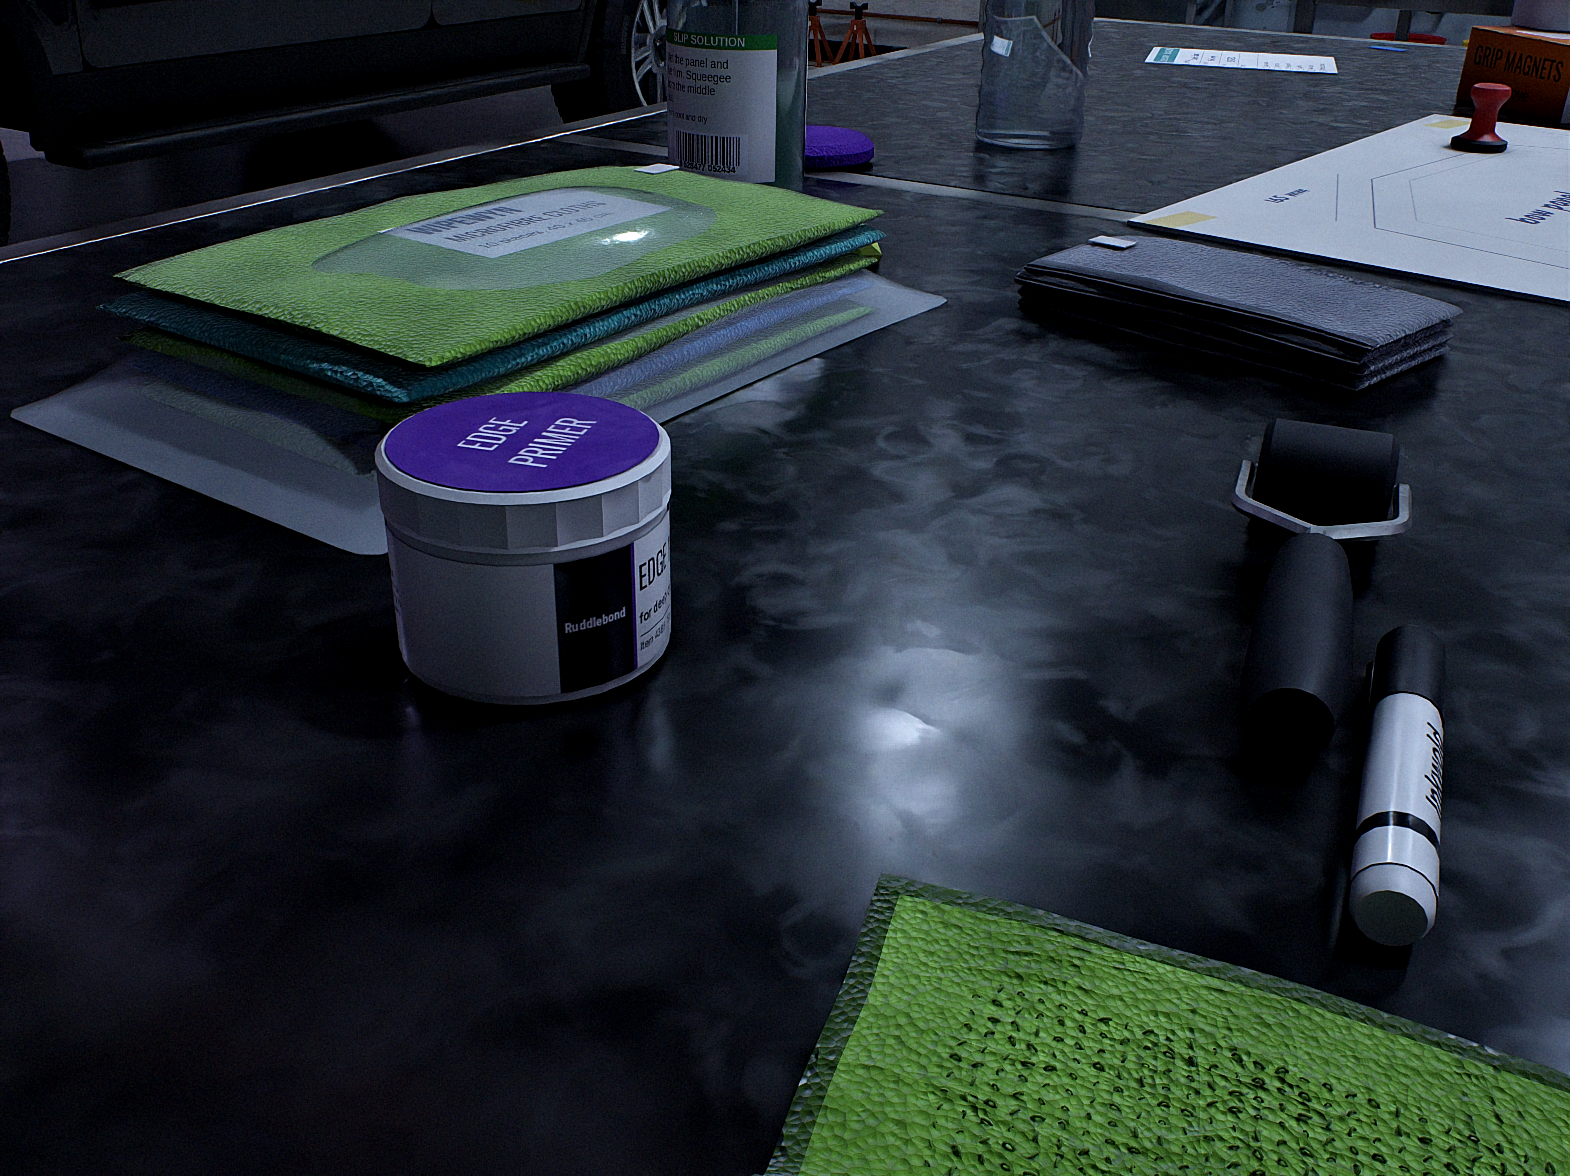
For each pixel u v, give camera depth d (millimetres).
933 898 328
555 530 378
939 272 827
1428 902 315
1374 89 1508
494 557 380
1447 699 420
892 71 1551
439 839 352
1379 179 1076
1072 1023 295
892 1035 290
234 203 942
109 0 3156
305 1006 301
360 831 354
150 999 302
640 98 4876
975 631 450
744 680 421
